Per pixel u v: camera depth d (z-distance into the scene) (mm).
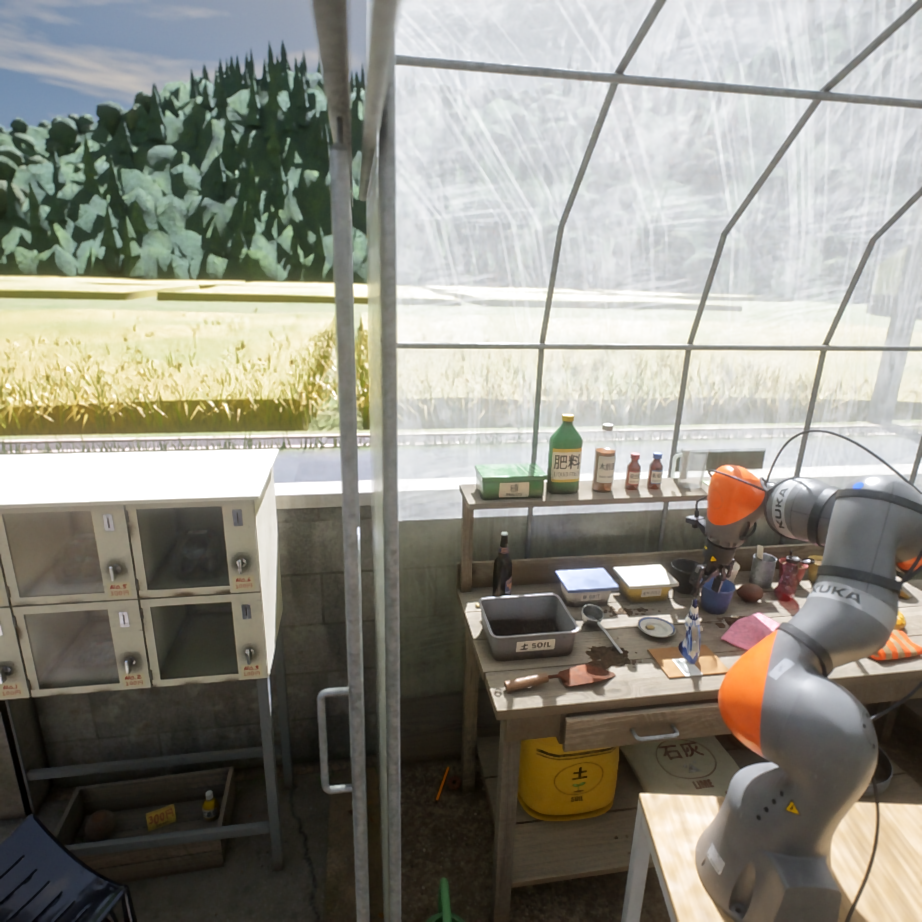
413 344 1790
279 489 2031
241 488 1521
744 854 1061
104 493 1463
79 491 1472
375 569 2132
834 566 1089
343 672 2234
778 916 990
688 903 1091
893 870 1163
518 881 1680
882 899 1108
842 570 1074
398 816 1131
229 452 1813
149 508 1484
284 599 2108
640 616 1889
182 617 1897
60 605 1519
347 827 2056
